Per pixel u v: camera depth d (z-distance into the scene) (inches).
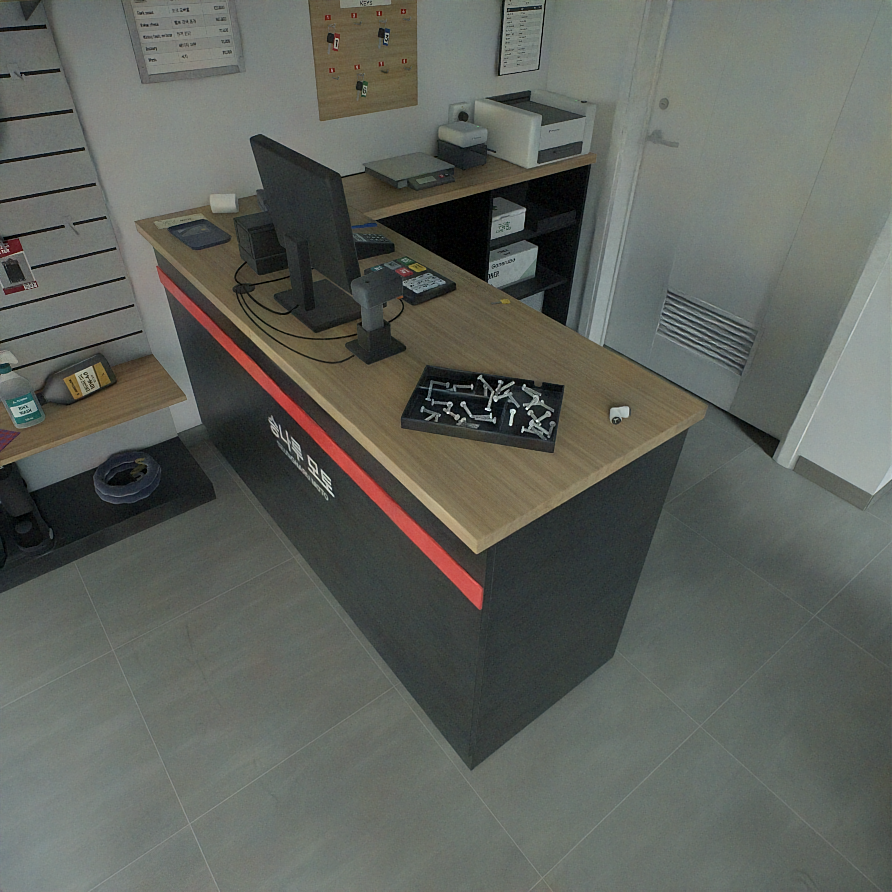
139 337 90.07
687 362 115.68
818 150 86.13
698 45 93.19
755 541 90.80
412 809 63.52
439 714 65.75
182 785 64.98
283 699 72.08
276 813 63.10
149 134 78.61
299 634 78.46
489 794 64.68
